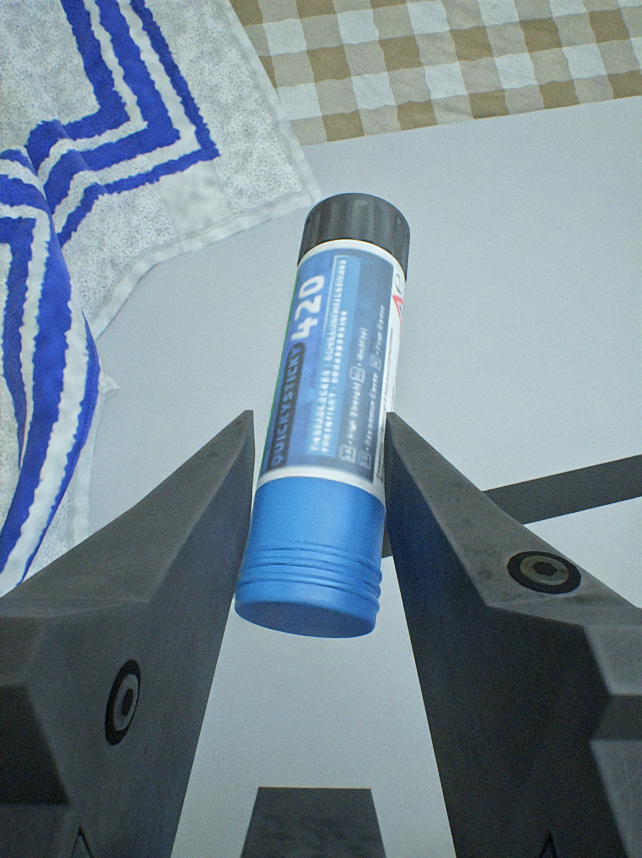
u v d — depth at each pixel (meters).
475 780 0.081
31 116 0.385
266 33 0.431
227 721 0.357
